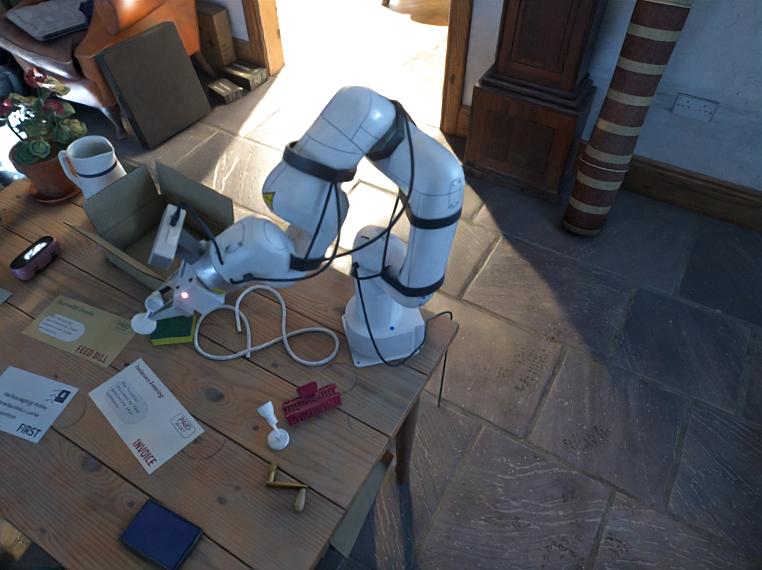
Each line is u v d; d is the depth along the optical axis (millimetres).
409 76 3245
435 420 1809
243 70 3160
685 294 2143
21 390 1039
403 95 3109
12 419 1000
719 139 2211
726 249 2297
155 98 2718
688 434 1767
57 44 2548
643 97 1971
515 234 2371
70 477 930
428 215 731
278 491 911
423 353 1084
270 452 955
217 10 3029
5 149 2796
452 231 776
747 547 1544
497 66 2261
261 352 1090
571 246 2318
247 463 942
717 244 2317
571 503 1629
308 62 3368
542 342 2004
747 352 1970
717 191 2333
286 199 698
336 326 1129
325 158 691
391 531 1584
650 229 2380
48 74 2654
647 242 2329
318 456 949
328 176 694
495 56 2229
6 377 1058
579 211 2260
